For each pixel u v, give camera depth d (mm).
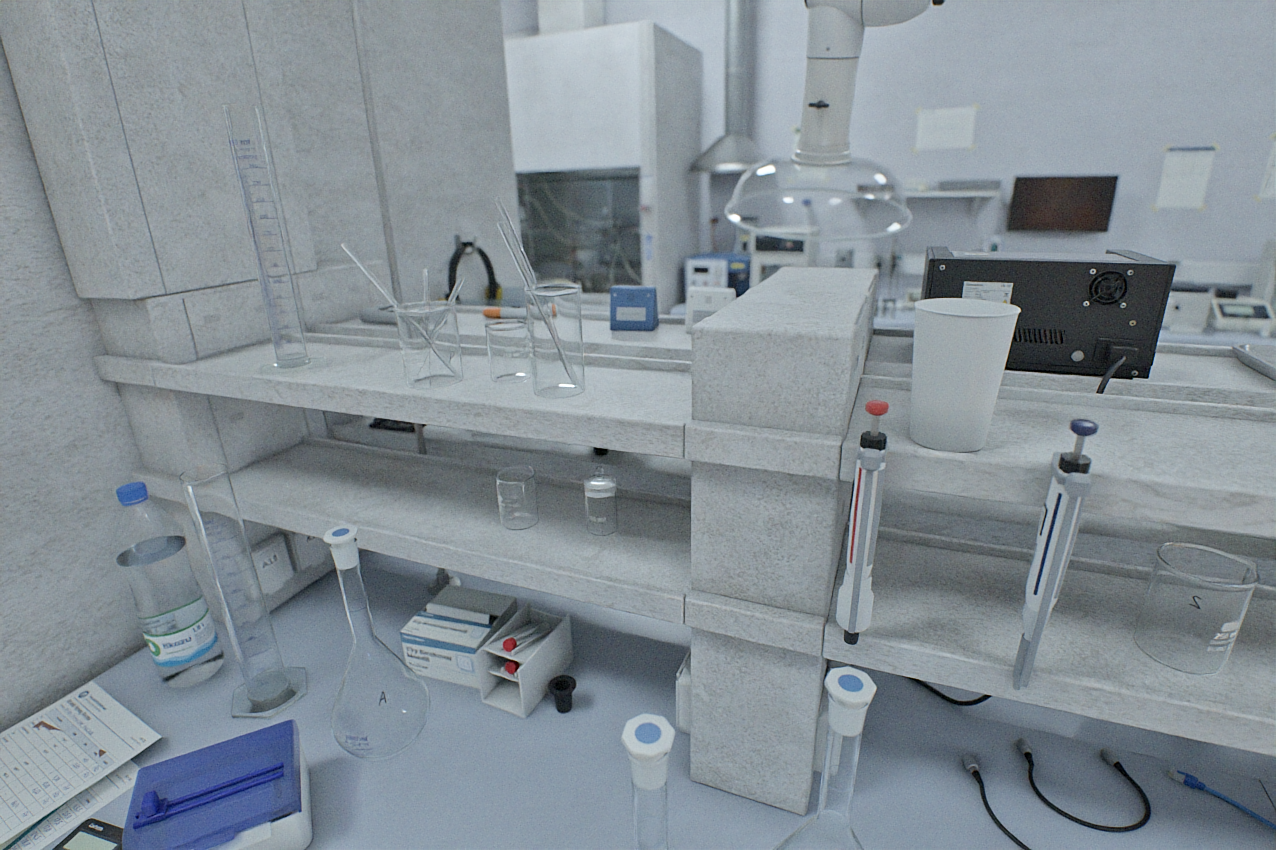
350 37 1275
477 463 984
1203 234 3235
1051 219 3399
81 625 938
